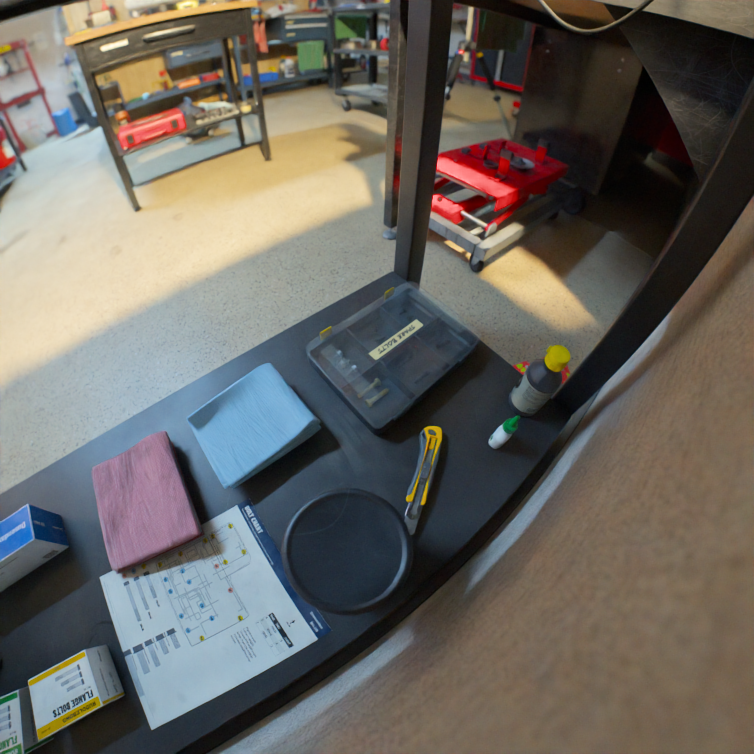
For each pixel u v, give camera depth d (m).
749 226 0.235
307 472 0.445
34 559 0.276
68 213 1.462
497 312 0.905
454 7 3.547
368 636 0.371
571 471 0.359
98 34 0.804
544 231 1.211
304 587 0.244
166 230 1.238
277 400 0.480
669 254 0.272
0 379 0.698
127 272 1.051
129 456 0.410
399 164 0.953
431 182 0.577
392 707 0.142
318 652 0.273
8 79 2.722
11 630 0.216
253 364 0.577
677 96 0.337
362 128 2.109
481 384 0.545
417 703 0.131
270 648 0.272
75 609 0.261
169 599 0.299
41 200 1.680
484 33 0.947
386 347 0.536
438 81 0.437
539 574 0.193
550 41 0.928
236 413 0.469
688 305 0.341
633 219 1.344
